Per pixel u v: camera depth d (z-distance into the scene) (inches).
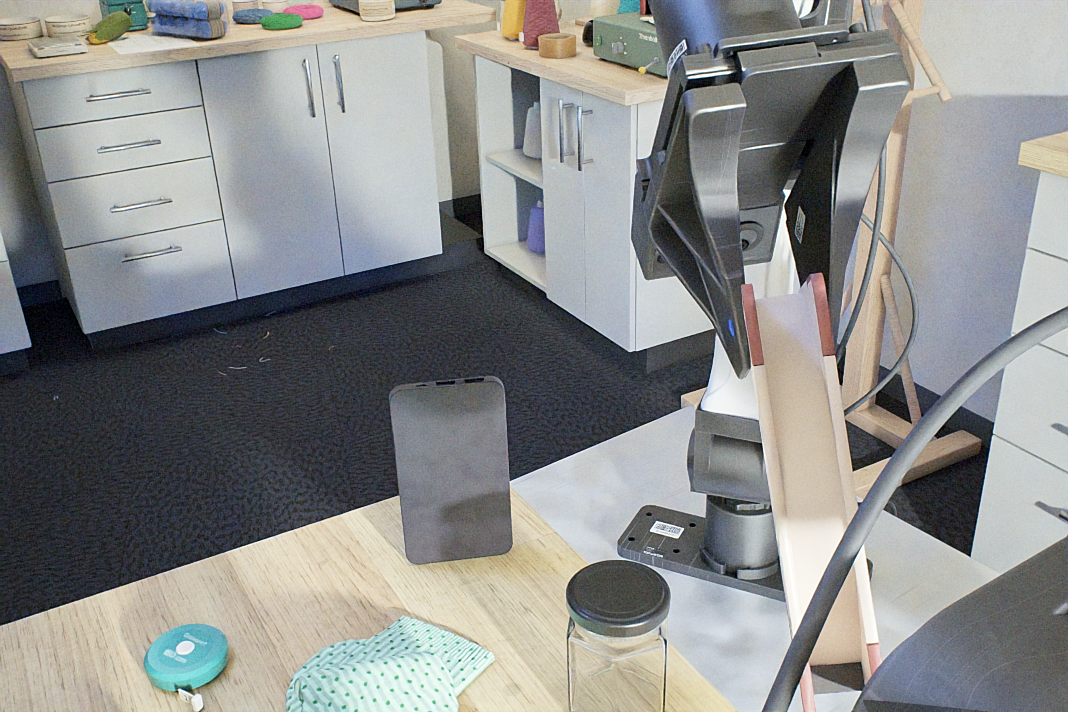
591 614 23.77
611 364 119.71
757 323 13.12
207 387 118.30
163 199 120.77
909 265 104.52
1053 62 86.05
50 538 93.89
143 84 116.35
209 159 122.81
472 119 162.25
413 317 133.10
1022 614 7.57
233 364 123.17
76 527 95.23
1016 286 94.34
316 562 31.23
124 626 29.03
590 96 108.31
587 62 112.90
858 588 12.88
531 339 126.23
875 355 103.23
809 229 17.62
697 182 15.92
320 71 125.29
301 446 106.25
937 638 7.46
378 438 107.09
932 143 98.46
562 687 26.38
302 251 132.59
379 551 31.58
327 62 125.30
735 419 30.61
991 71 91.20
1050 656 7.19
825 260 17.03
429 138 135.28
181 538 93.14
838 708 29.31
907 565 34.70
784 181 18.27
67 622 29.27
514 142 137.53
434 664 25.99
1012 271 94.32
